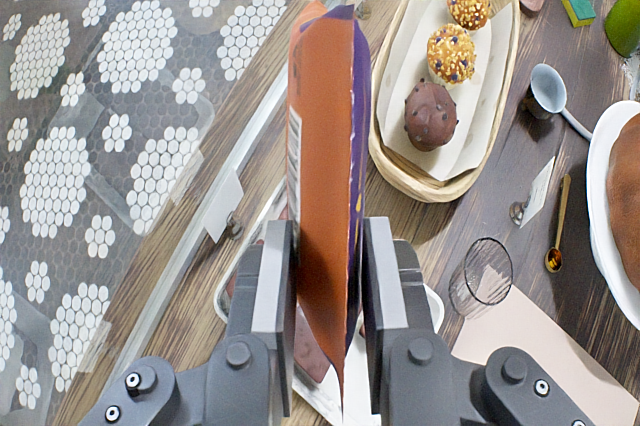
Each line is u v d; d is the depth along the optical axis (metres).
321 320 0.119
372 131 0.551
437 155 0.608
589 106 0.657
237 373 0.078
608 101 0.662
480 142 0.555
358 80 0.098
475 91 0.633
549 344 0.562
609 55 0.687
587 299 0.580
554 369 0.554
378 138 0.613
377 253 0.104
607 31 0.686
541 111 0.605
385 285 0.096
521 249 0.598
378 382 0.094
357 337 0.568
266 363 0.080
